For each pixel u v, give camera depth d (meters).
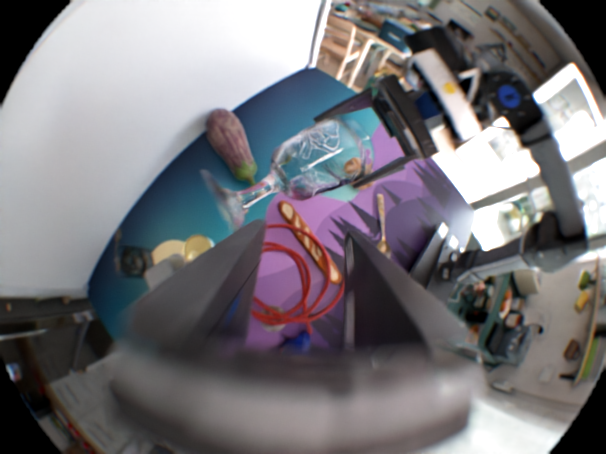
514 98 0.086
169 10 0.124
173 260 0.410
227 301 0.058
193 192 0.487
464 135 0.122
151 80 0.240
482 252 0.327
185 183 0.487
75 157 0.183
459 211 0.598
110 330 0.371
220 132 0.435
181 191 0.482
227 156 0.462
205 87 0.384
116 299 0.397
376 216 0.542
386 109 0.207
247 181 0.511
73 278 0.303
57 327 0.236
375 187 0.558
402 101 0.162
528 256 0.179
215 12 0.198
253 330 0.450
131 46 0.134
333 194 0.536
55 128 0.097
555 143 0.065
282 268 0.486
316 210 0.522
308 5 0.315
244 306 0.085
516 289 0.691
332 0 1.625
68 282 0.282
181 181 0.487
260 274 0.477
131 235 0.439
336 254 0.510
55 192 0.163
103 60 0.106
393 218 0.549
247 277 0.087
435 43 0.108
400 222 0.550
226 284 0.056
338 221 0.525
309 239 0.481
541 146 0.086
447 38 0.092
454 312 1.001
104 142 0.240
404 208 0.560
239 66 0.406
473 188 1.799
